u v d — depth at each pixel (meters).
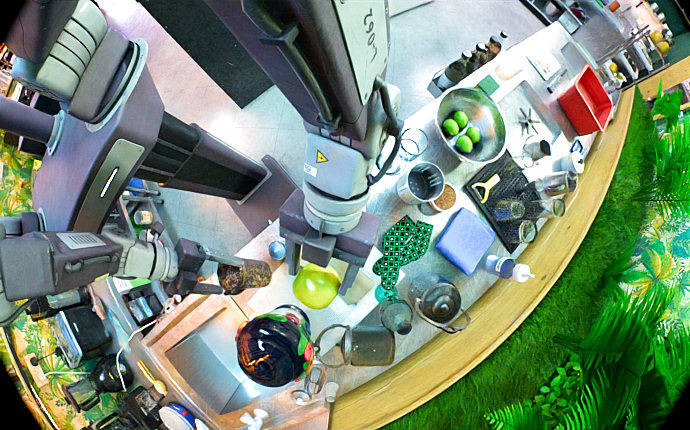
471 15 1.667
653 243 0.324
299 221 0.244
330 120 0.117
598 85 0.580
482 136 0.662
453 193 0.649
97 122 0.160
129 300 0.913
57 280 0.086
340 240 0.243
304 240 0.229
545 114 0.725
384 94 0.126
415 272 0.652
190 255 0.330
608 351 0.183
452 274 0.651
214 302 0.651
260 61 0.090
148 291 0.967
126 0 1.831
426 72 1.598
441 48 1.621
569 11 1.215
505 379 0.409
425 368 0.547
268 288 0.647
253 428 0.507
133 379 0.595
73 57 0.076
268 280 0.549
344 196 0.196
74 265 0.114
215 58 0.995
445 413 0.388
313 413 0.561
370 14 0.075
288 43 0.056
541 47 0.717
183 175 0.673
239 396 0.737
